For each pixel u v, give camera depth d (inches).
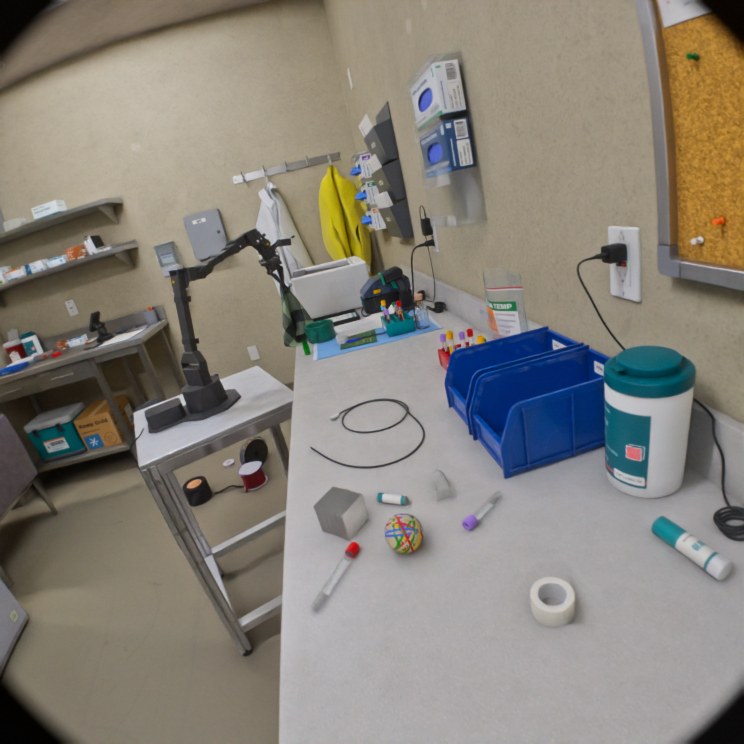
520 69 29.94
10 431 88.79
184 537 46.82
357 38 76.64
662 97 17.72
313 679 16.62
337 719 14.87
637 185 22.50
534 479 25.37
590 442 26.36
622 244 24.50
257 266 119.39
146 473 43.07
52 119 97.77
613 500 22.22
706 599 15.57
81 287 113.07
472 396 29.52
